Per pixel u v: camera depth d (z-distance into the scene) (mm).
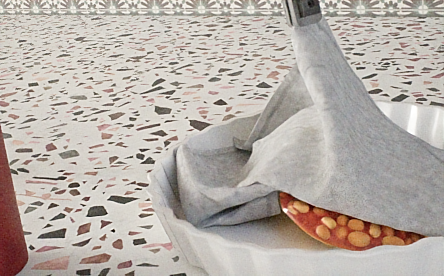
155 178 543
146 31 1245
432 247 419
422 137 631
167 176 576
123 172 667
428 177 501
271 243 502
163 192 557
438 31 1038
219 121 772
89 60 1090
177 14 1346
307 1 540
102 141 751
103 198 618
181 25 1262
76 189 642
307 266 422
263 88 867
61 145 752
